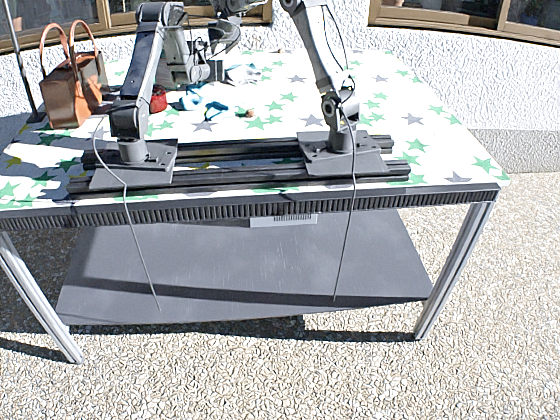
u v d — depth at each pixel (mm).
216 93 1273
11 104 1724
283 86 1328
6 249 937
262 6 1644
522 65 1875
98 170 862
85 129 1104
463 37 1760
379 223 1661
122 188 843
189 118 1145
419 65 1850
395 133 1094
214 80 1260
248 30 1666
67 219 832
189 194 871
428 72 1880
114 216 839
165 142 953
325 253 1527
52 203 841
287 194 879
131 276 1419
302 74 1417
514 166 2351
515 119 2114
